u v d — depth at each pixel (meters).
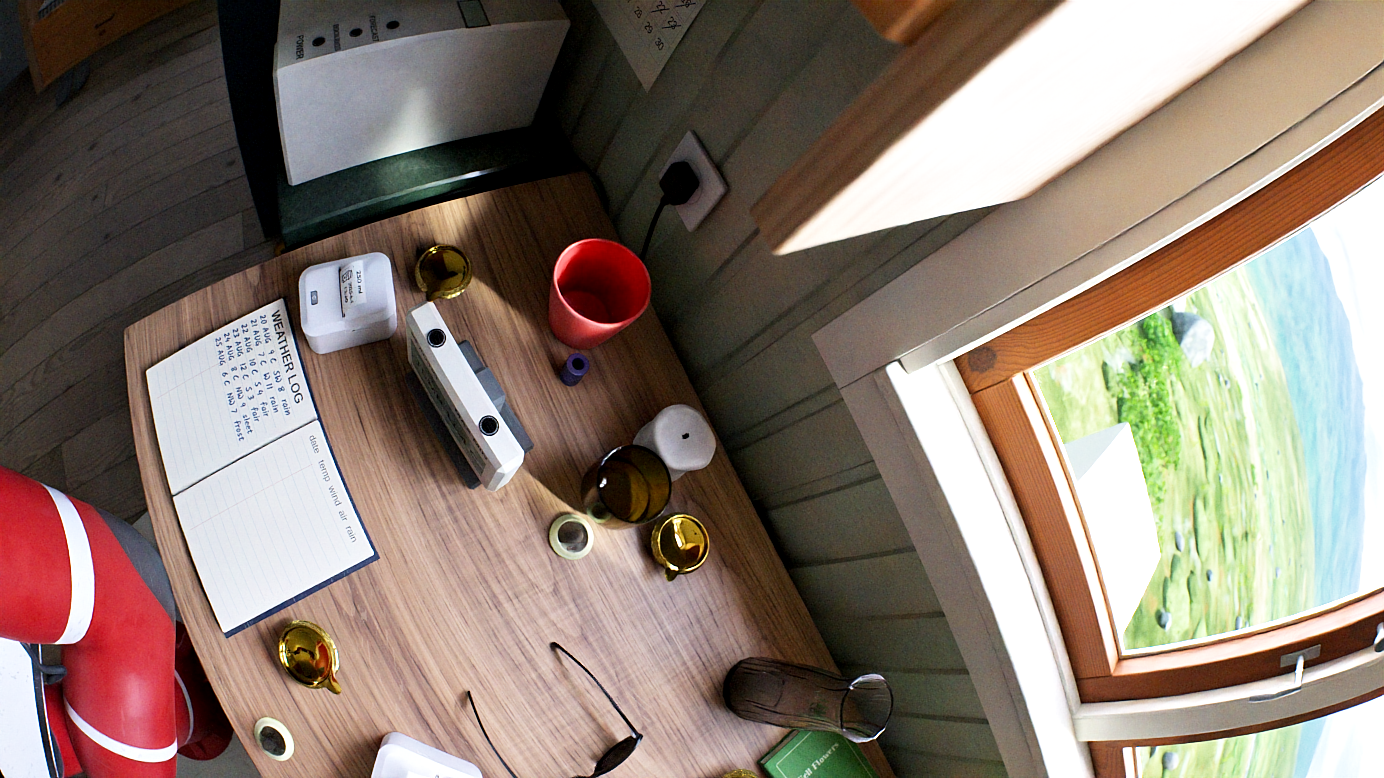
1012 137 0.164
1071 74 0.121
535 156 0.693
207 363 0.394
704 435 0.596
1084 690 0.455
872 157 0.135
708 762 0.535
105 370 0.707
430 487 0.505
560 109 0.774
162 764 0.157
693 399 0.688
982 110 0.126
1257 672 0.265
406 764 0.352
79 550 0.130
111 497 0.650
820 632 0.702
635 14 0.558
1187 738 0.335
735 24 0.464
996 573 0.449
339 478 0.449
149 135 0.863
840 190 0.147
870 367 0.488
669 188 0.574
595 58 0.658
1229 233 0.252
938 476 0.449
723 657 0.592
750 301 0.595
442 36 0.453
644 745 0.512
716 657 0.588
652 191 0.663
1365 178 0.126
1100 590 0.446
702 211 0.584
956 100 0.113
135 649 0.175
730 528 0.653
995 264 0.360
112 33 0.664
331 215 0.529
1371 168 0.117
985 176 0.205
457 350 0.447
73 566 0.118
